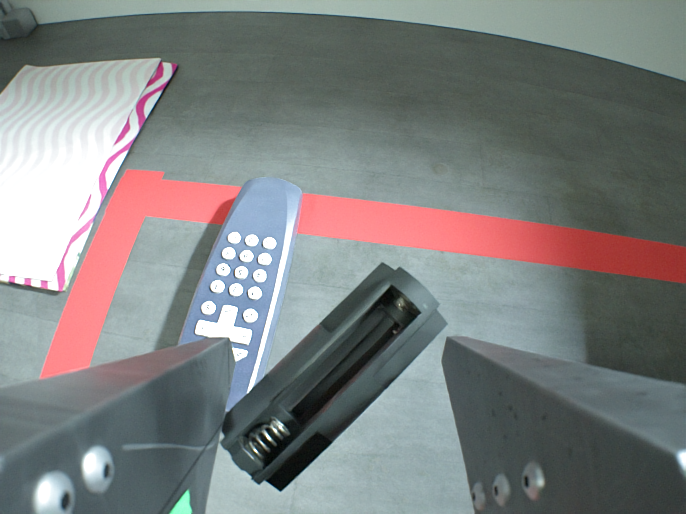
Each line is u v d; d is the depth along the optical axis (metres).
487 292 0.263
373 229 0.284
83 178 0.295
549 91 0.368
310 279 0.265
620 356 0.243
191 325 0.225
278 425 0.102
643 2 0.340
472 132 0.334
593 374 0.066
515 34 0.407
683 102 0.380
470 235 0.284
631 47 0.387
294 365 0.107
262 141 0.323
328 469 0.210
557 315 0.256
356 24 0.411
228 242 0.252
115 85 0.351
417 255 0.275
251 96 0.350
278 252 0.249
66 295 0.254
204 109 0.341
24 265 0.257
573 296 0.263
